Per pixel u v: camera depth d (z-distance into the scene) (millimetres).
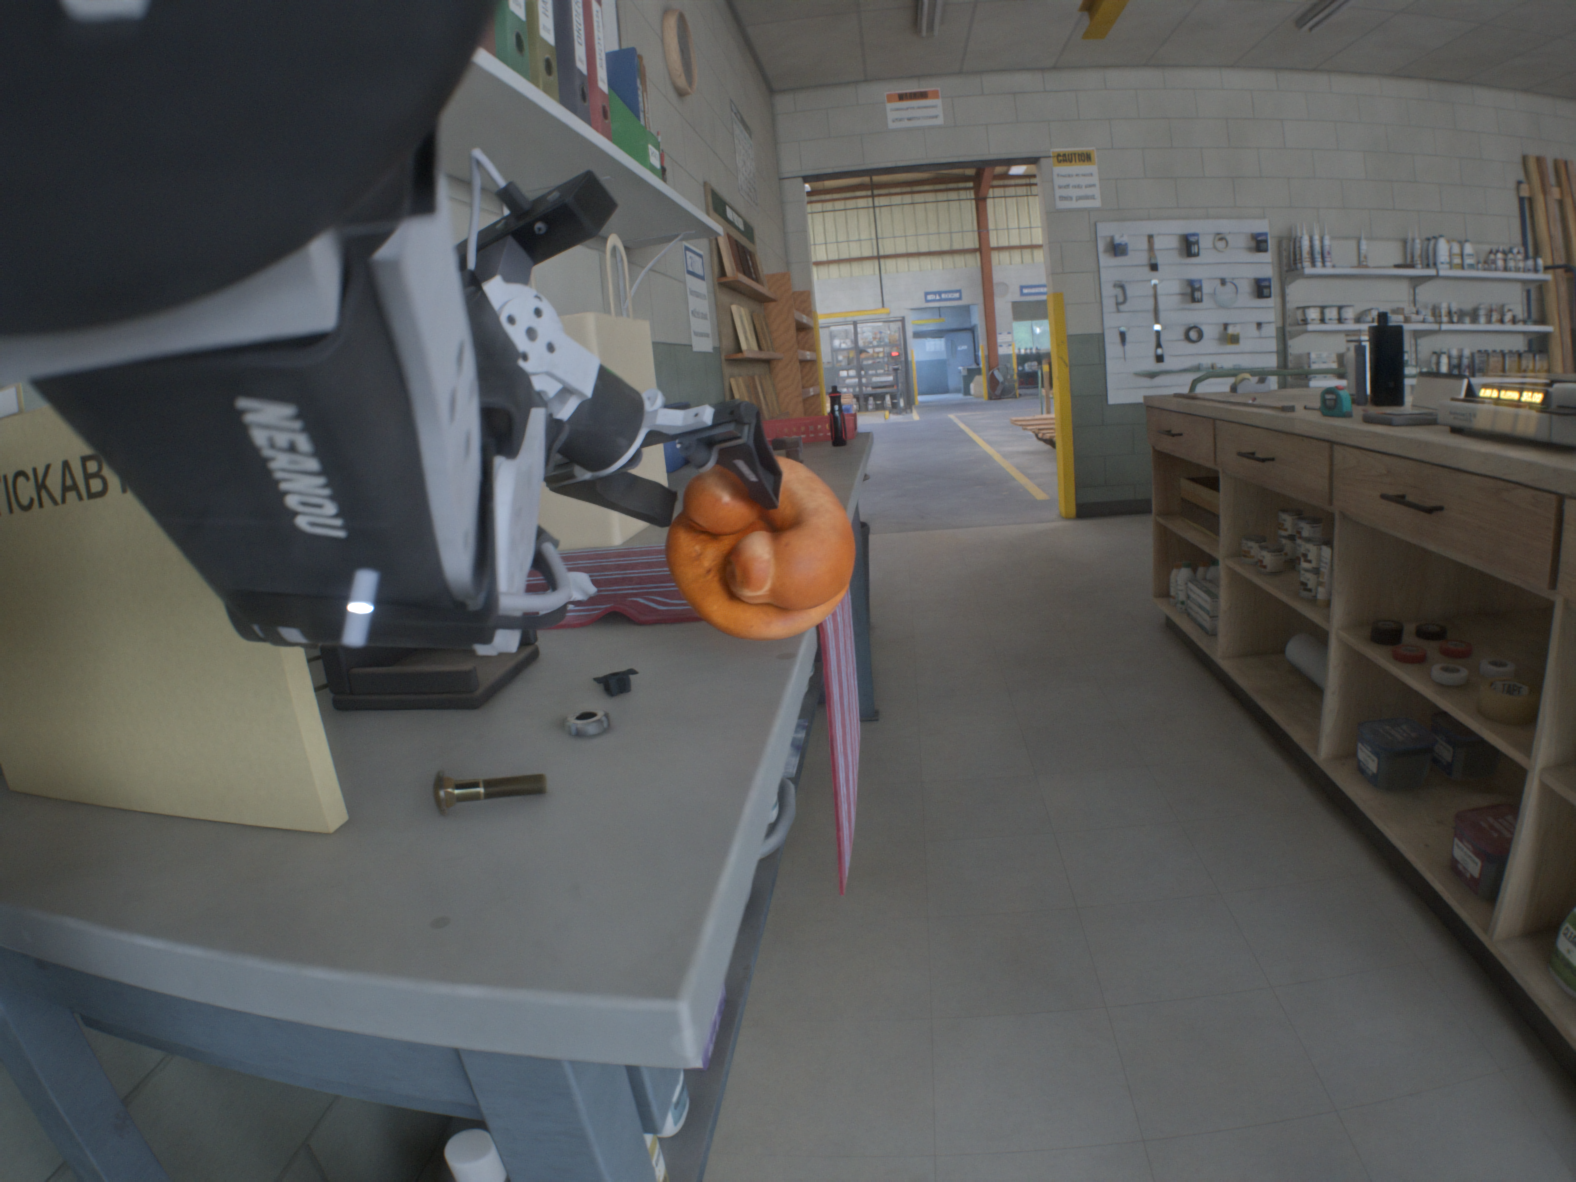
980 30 4287
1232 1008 1275
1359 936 1375
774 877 1541
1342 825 1747
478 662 602
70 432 351
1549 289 4673
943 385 29203
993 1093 1189
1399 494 1400
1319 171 4891
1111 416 5445
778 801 1816
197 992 289
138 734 388
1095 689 2748
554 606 245
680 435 484
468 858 355
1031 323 28450
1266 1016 1238
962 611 3781
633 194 1488
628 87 1448
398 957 284
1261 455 2075
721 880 329
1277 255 5065
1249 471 2167
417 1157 876
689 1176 877
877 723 2680
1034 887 1728
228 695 370
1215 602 2747
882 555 5048
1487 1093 940
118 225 62
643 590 811
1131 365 5335
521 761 455
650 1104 369
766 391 3919
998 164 5265
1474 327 4659
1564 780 994
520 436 292
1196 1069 1160
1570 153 4546
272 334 95
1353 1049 1115
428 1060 311
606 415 459
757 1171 1084
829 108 5173
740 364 3468
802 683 594
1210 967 1389
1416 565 1709
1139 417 5425
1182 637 3079
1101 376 5393
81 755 402
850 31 4231
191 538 149
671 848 356
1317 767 1948
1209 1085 1122
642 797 405
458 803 409
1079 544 4846
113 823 389
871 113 5154
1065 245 5223
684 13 2594
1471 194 4761
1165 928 1523
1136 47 4532
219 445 121
